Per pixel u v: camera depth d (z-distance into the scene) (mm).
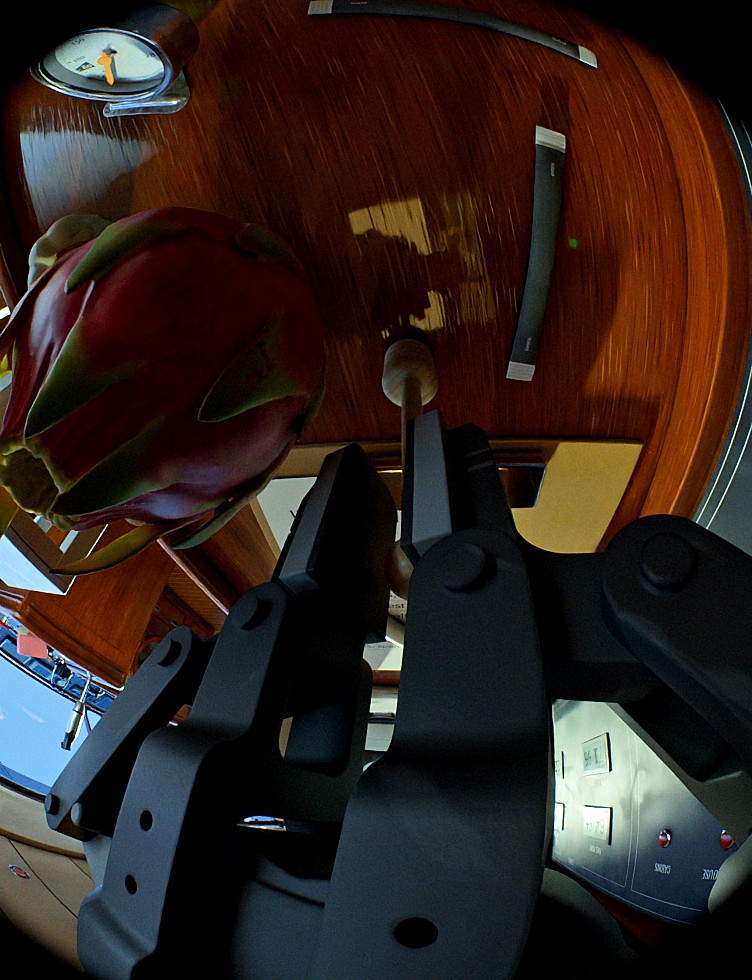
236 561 258
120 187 78
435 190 85
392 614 276
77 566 54
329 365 142
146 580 1378
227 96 54
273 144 74
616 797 152
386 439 165
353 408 156
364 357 137
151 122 56
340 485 61
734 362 72
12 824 360
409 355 116
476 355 130
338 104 61
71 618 953
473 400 145
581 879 134
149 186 81
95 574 1105
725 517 98
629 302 96
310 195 90
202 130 65
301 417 89
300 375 68
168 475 55
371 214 95
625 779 151
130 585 1279
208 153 74
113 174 72
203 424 54
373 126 68
